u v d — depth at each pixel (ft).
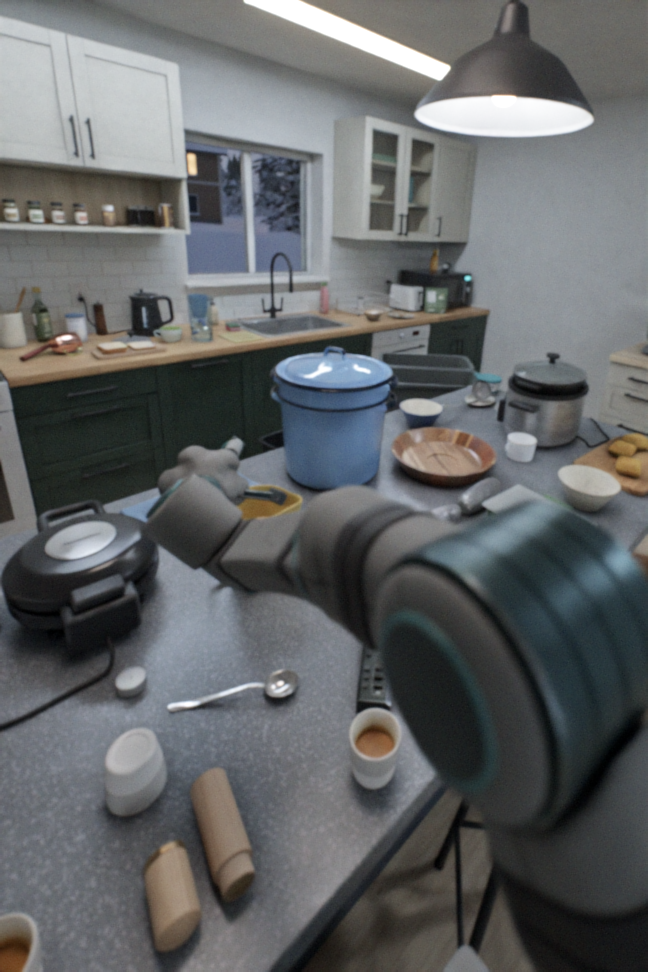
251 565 1.305
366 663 2.344
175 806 1.812
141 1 7.008
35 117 6.313
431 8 6.614
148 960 1.437
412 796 1.893
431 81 9.977
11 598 2.343
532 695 0.509
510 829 0.595
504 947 3.633
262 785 1.896
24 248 7.402
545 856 0.551
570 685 0.511
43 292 7.726
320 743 2.062
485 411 5.928
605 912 0.512
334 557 0.891
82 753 1.965
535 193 11.923
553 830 0.542
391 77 9.884
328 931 3.587
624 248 10.727
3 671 2.283
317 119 10.376
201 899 1.572
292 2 6.459
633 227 10.513
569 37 7.282
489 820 0.626
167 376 7.539
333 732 2.109
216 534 1.672
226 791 1.769
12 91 6.089
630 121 10.148
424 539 0.778
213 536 1.666
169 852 1.580
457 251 13.913
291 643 2.534
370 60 8.922
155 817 1.775
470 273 13.424
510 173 12.283
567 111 3.522
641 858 0.517
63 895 1.560
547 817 0.521
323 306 11.291
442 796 4.568
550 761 0.503
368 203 10.652
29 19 6.766
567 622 0.550
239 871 1.553
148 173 7.411
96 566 2.455
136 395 7.280
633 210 10.446
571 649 0.532
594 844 0.520
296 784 1.907
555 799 0.506
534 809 0.512
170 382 7.627
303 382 3.675
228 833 1.637
